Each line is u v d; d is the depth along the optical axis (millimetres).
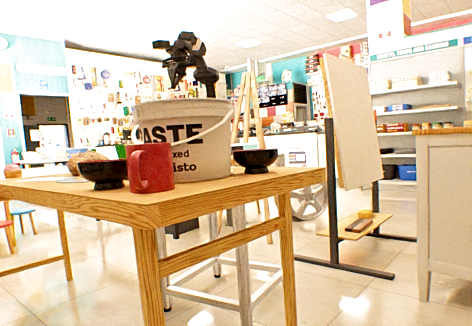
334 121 1942
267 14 7886
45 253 2629
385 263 2021
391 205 3642
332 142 1913
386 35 4811
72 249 2700
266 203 2571
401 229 2713
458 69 4261
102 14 7263
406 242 2383
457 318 1369
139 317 1551
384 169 4750
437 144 1395
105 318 1557
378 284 1743
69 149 7599
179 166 693
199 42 1169
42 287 1957
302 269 2014
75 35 8472
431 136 1409
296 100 12322
